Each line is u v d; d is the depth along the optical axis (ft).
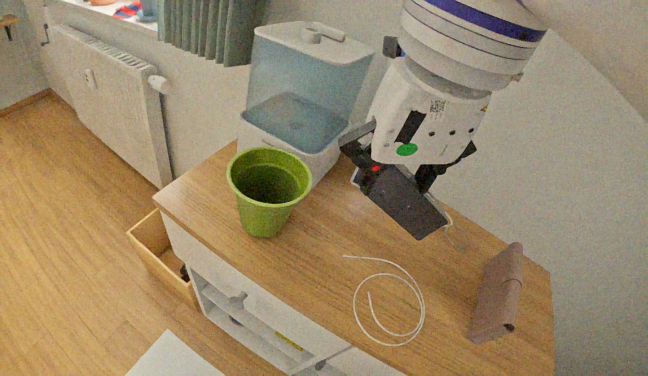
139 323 3.024
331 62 1.036
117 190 4.223
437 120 0.682
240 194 1.081
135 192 4.307
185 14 1.524
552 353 1.287
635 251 1.284
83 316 2.812
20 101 4.738
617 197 1.220
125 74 2.569
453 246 1.695
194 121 2.925
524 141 1.415
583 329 1.871
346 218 1.627
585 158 1.241
